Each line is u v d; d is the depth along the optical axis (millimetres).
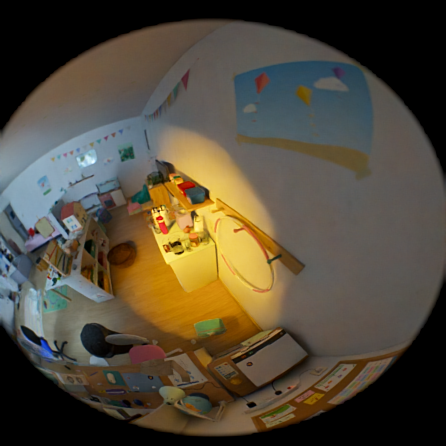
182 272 1394
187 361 619
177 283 1899
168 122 1115
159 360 603
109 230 2914
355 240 281
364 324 229
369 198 209
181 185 1084
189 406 193
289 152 366
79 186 2942
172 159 1504
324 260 406
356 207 253
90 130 2110
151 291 1787
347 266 321
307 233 444
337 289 368
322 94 148
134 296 1705
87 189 3152
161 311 1553
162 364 573
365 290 254
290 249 551
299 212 444
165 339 1242
